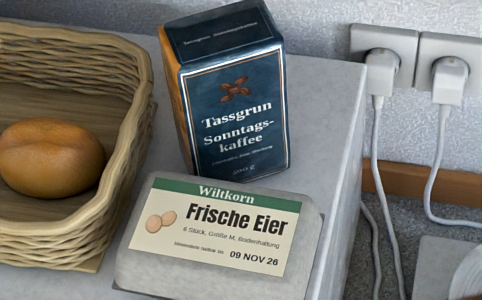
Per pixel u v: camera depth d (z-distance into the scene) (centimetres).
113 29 106.2
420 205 114.6
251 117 77.7
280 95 77.0
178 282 72.5
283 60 74.0
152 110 87.5
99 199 75.0
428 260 101.2
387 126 108.4
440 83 95.1
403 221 113.3
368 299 107.1
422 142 109.2
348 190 92.2
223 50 71.7
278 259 71.5
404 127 107.9
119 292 78.8
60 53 88.9
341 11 95.9
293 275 70.9
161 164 86.8
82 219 74.3
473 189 111.0
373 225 112.5
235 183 76.4
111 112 90.5
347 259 104.1
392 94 103.9
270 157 82.7
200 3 99.7
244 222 73.8
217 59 71.6
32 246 76.5
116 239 82.0
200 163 80.2
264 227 73.4
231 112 76.4
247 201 75.0
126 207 83.3
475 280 86.6
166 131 89.3
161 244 73.0
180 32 73.2
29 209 84.0
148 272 72.6
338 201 83.6
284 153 83.1
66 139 83.0
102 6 103.6
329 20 97.3
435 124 106.2
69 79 91.6
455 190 112.0
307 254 73.6
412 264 109.6
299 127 88.6
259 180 85.0
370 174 113.4
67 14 106.0
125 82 89.8
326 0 95.2
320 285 78.5
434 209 114.1
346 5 95.1
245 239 72.8
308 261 74.0
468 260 88.7
